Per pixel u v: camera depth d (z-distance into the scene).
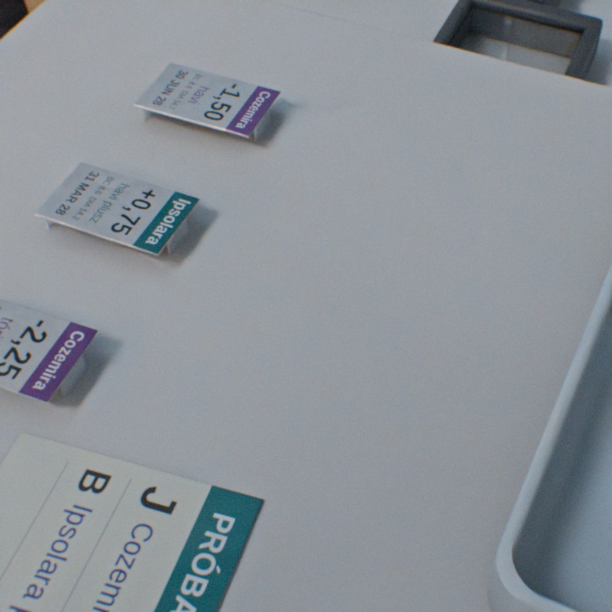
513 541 0.244
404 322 0.321
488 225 0.351
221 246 0.341
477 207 0.356
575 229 0.350
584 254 0.343
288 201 0.356
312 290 0.329
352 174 0.366
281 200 0.356
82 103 0.389
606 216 0.355
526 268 0.338
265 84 0.399
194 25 0.424
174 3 0.435
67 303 0.323
